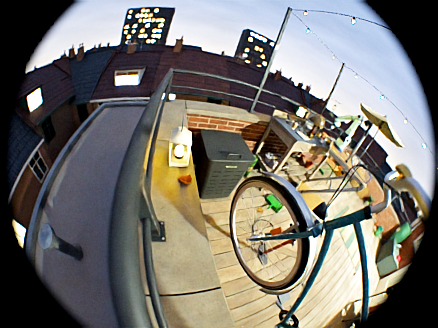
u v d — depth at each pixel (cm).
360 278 73.1
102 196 106.6
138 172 18.7
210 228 124.1
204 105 141.3
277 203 169.1
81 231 69.6
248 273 67.4
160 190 55.5
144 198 23.0
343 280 80.4
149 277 18.7
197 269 36.2
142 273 28.9
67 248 39.8
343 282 77.8
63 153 104.3
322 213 32.6
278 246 92.6
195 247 42.2
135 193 16.1
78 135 142.3
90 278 43.9
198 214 52.7
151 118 30.4
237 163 113.8
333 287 75.8
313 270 29.4
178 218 48.9
